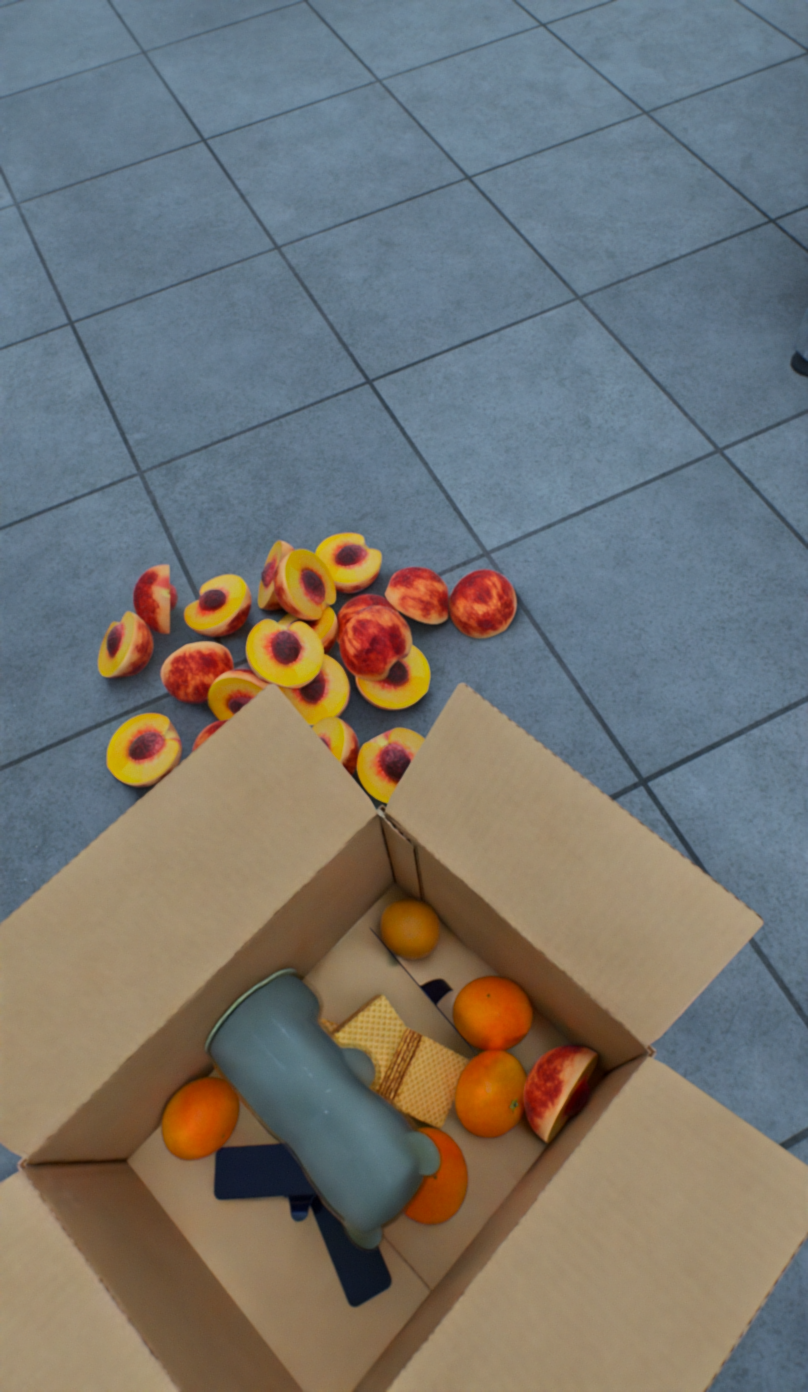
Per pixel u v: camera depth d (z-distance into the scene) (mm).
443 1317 457
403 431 1004
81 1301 462
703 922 482
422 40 1397
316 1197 640
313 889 590
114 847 518
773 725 802
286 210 1212
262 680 775
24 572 943
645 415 991
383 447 994
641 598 876
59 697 866
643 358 1033
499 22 1407
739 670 831
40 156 1313
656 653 846
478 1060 635
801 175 1175
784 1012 687
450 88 1328
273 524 952
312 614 819
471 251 1145
